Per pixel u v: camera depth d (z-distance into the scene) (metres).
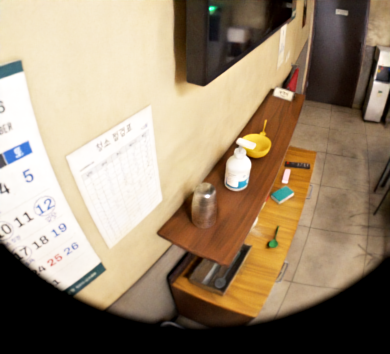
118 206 0.417
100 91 0.367
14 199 0.214
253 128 1.106
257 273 0.680
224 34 0.518
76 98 0.326
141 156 0.473
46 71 0.277
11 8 0.221
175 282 0.644
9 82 0.223
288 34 1.842
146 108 0.472
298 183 1.208
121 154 0.419
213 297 0.575
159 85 0.505
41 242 0.239
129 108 0.432
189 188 0.704
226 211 0.645
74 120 0.324
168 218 0.611
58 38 0.289
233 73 0.876
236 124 1.007
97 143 0.365
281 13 1.022
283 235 0.870
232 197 0.703
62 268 0.263
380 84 2.963
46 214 0.260
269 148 0.883
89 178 0.349
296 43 2.380
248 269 0.706
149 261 0.540
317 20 3.663
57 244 0.267
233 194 0.717
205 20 0.443
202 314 0.660
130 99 0.432
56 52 0.289
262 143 0.953
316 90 3.897
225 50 0.535
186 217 0.620
